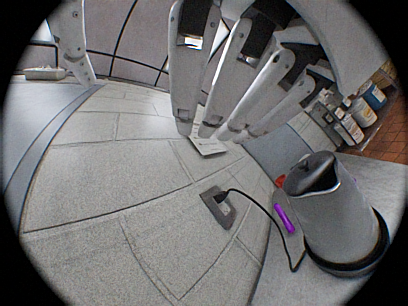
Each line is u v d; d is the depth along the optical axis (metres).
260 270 0.089
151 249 0.078
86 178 0.078
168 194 0.182
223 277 0.071
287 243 0.110
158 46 0.499
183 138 0.388
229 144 0.679
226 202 0.243
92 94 0.192
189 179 0.249
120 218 0.086
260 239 0.181
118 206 0.098
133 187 0.142
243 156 0.668
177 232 0.127
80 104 0.122
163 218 0.135
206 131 0.069
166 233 0.115
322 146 0.706
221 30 0.562
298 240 0.091
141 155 0.209
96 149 0.124
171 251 0.092
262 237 0.190
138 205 0.125
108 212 0.078
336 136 0.496
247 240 0.168
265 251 0.145
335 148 0.525
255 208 0.294
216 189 0.265
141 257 0.059
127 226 0.085
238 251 0.133
